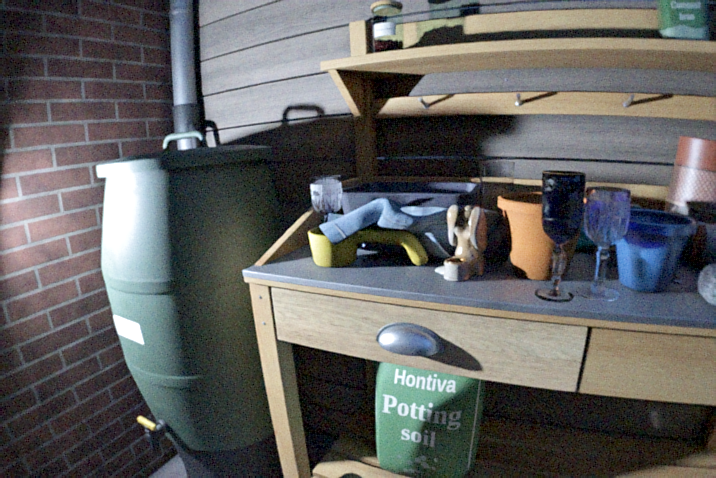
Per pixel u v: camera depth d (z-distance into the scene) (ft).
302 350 4.300
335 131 3.443
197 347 2.571
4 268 2.504
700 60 1.761
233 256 2.595
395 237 1.981
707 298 1.246
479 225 1.742
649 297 1.407
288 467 2.473
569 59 2.192
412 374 2.676
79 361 3.152
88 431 3.190
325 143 3.517
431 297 1.640
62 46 2.726
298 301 2.022
